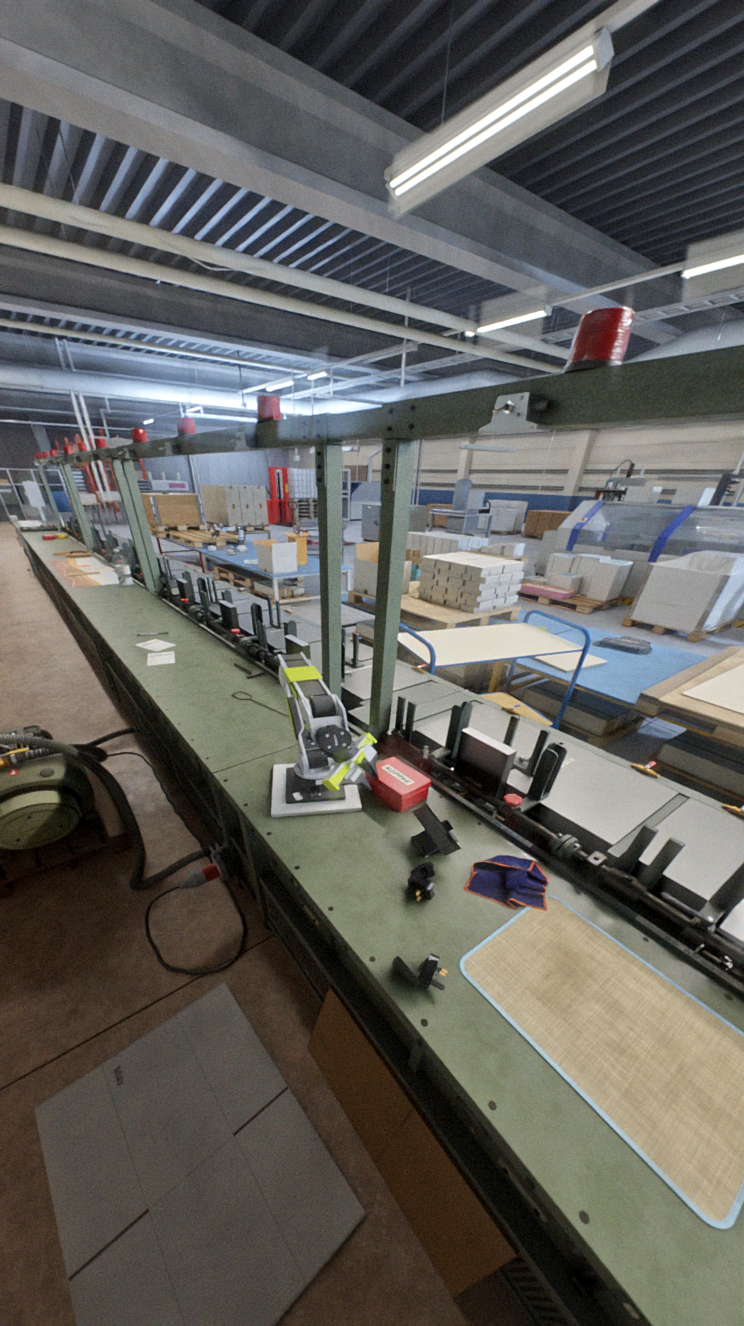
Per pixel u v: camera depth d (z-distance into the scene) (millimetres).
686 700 2018
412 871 868
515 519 12975
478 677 3088
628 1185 509
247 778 1180
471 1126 680
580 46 2121
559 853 911
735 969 764
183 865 1753
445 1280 879
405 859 939
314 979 1277
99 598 2838
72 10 2502
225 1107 1120
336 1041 1104
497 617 3630
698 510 5312
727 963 747
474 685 3435
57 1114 1102
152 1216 954
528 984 708
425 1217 905
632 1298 438
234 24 2784
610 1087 590
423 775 1190
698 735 2432
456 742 1243
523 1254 717
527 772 1217
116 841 1823
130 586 3155
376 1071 978
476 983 708
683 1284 447
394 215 3799
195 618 2431
